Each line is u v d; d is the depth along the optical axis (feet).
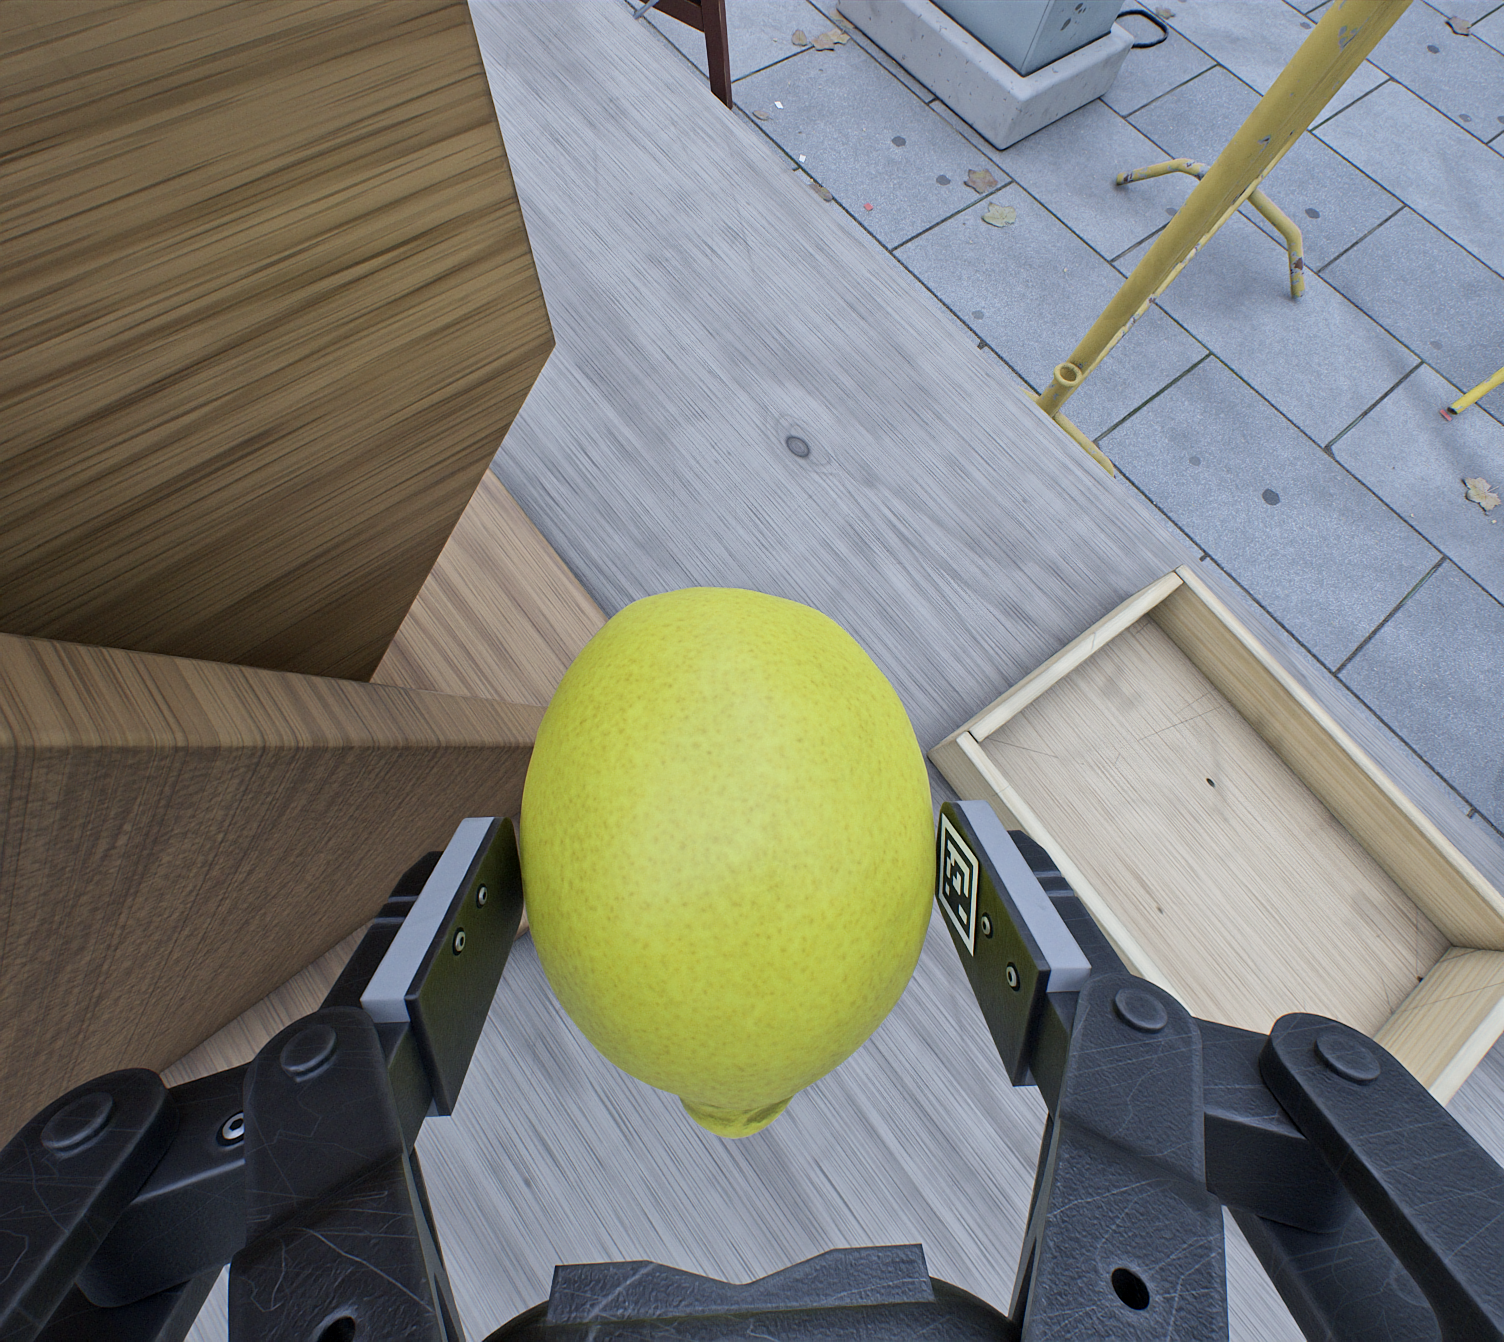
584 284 1.174
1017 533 1.086
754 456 1.090
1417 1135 0.203
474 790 0.627
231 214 0.253
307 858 0.492
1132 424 4.343
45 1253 0.179
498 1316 0.715
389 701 0.466
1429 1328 0.210
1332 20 1.832
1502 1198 0.188
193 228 0.249
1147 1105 0.212
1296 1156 0.222
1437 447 4.503
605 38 1.386
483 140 0.290
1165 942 0.883
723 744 0.314
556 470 1.050
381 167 0.273
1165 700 0.995
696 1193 0.764
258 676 0.367
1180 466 4.266
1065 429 3.776
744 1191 0.769
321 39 0.230
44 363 0.252
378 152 0.268
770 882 0.295
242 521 0.366
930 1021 0.843
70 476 0.290
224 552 0.374
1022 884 0.308
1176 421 4.383
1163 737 0.976
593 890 0.308
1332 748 0.902
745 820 0.301
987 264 4.690
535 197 1.229
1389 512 4.292
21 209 0.216
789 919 0.294
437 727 0.498
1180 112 5.418
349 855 0.546
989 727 0.855
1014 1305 0.211
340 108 0.249
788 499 1.069
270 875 0.473
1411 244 5.143
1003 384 1.182
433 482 0.438
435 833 0.656
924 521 1.078
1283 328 4.737
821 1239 0.761
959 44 4.841
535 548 0.933
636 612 0.388
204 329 0.278
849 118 5.054
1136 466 4.236
